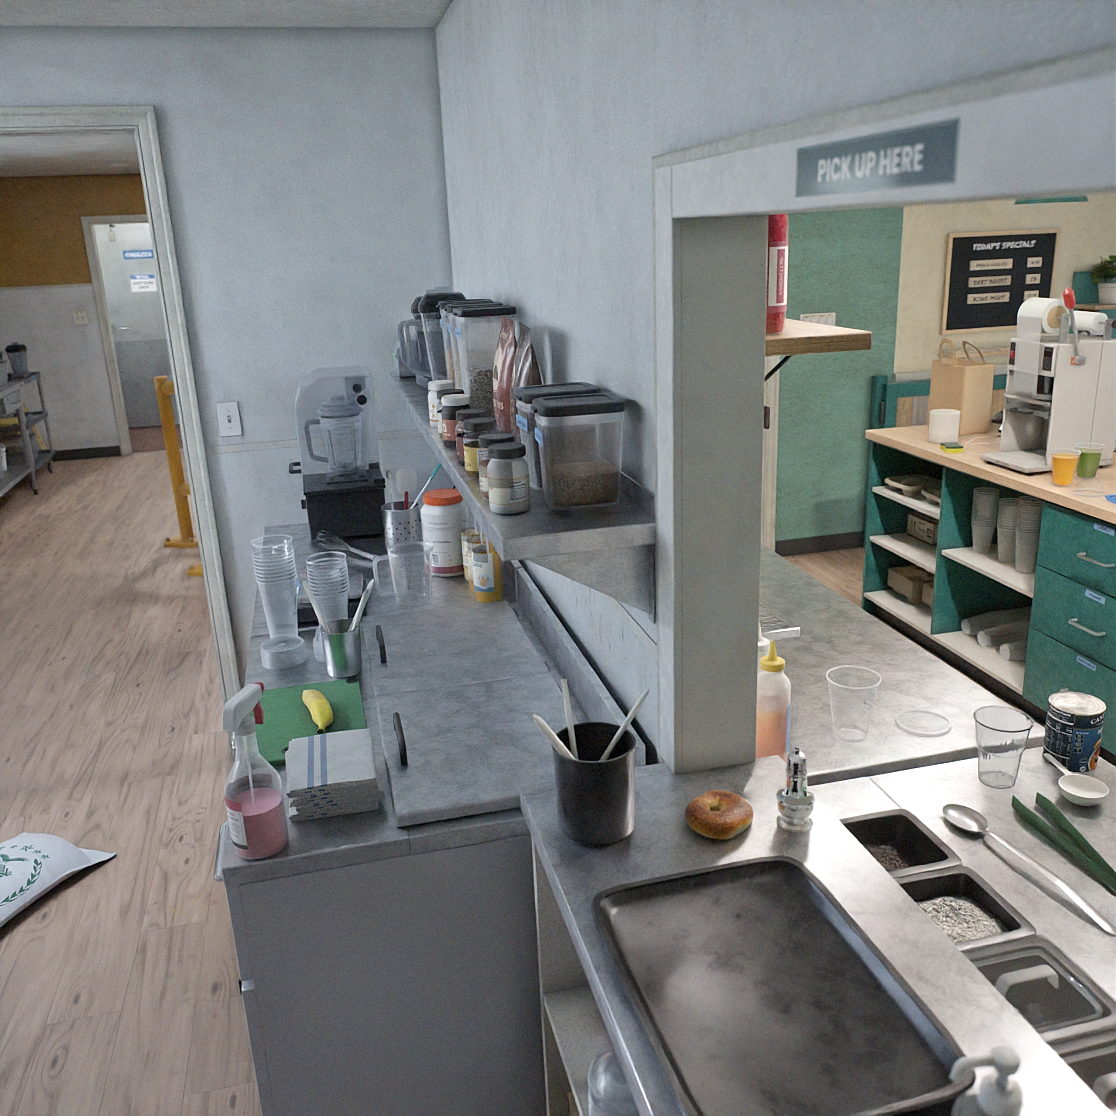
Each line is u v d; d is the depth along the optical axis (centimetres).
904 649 222.8
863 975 113.9
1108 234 571.1
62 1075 235.4
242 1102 225.9
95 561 624.7
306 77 316.9
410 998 173.2
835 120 90.2
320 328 339.6
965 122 72.9
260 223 325.9
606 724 146.1
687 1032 106.9
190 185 317.9
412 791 172.2
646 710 174.2
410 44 321.2
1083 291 575.6
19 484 842.6
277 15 293.9
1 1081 234.4
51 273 884.6
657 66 135.7
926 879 146.4
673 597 148.8
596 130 165.6
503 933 173.9
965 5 73.9
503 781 174.2
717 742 157.9
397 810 166.7
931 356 566.8
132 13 284.0
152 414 1083.1
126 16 287.4
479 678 215.1
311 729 199.0
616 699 193.1
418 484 363.1
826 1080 100.2
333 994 169.3
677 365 138.4
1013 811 162.5
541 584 252.2
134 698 431.7
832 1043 104.7
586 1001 161.2
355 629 222.9
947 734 185.5
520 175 224.5
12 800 354.9
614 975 115.8
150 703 426.3
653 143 140.4
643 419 158.2
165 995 259.2
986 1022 106.9
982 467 384.9
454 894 169.3
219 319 331.2
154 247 319.8
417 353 322.0
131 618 525.6
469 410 195.1
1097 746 172.0
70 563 622.8
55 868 304.9
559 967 162.4
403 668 221.7
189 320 329.2
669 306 136.7
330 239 332.3
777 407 551.6
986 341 572.3
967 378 435.4
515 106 221.8
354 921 166.2
